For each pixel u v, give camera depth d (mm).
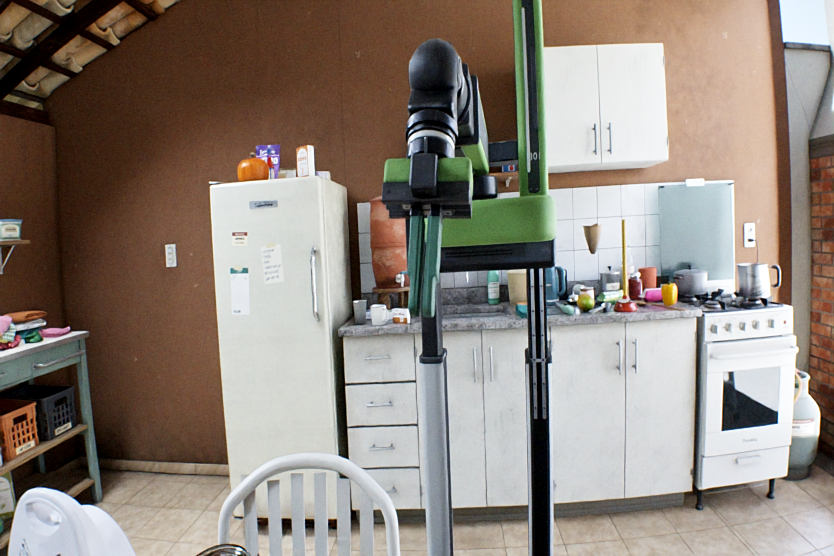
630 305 2161
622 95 2345
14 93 2609
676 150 2635
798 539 1824
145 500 2599
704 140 2621
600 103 2354
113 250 2890
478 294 2731
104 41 2712
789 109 2572
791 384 2064
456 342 2209
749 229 2628
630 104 2344
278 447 2227
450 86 571
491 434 2221
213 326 2869
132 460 2958
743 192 2620
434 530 1439
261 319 2198
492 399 2212
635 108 2344
